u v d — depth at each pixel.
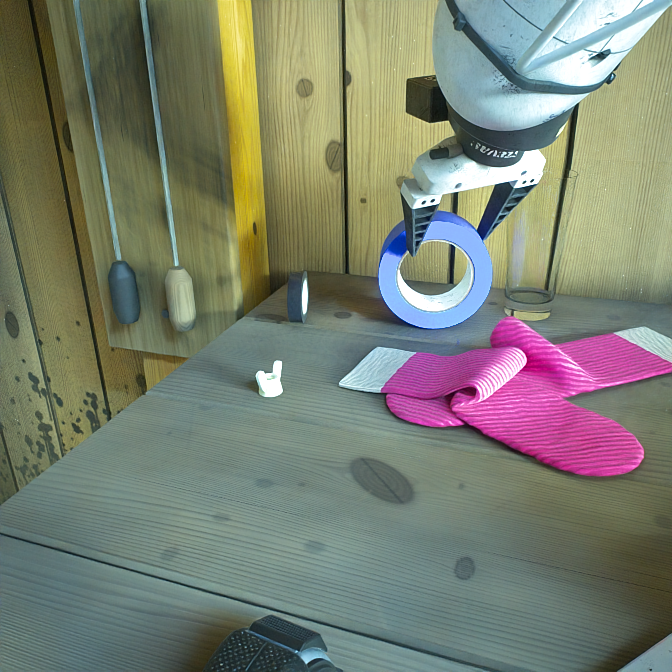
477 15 0.322
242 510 0.435
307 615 0.356
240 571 0.384
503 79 0.334
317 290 0.826
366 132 0.807
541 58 0.311
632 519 0.419
